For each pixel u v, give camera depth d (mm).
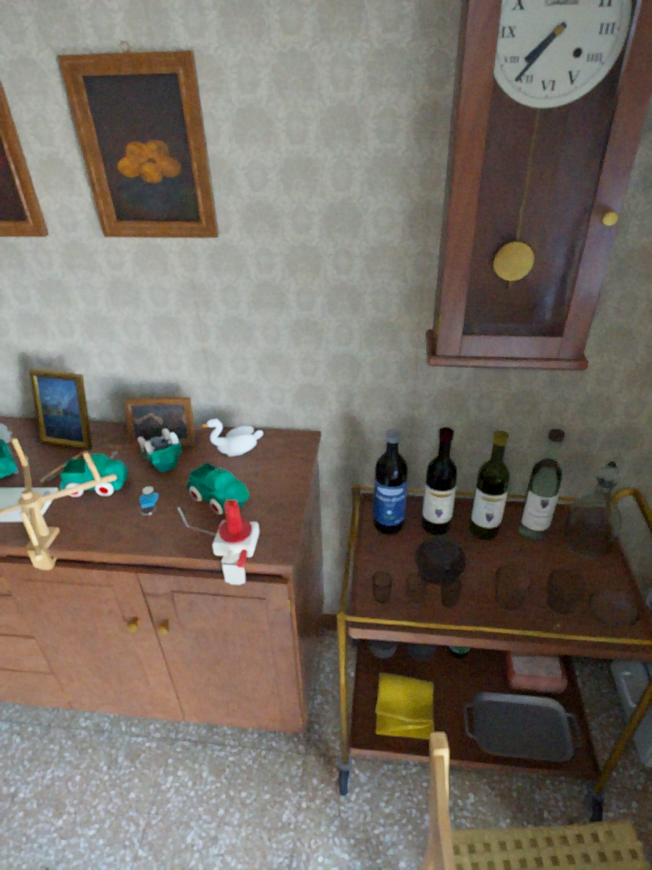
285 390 1463
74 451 1466
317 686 1832
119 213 1240
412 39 1006
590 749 1487
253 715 1504
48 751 1689
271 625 1270
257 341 1391
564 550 1380
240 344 1401
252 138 1129
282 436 1494
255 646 1319
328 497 1661
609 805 1530
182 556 1160
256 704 1469
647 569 1677
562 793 1557
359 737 1534
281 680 1395
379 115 1080
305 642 1464
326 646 1949
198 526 1230
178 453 1347
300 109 1089
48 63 1094
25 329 1449
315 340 1370
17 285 1379
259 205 1202
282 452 1437
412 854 1452
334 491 1644
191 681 1447
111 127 1139
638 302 1227
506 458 1506
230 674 1401
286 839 1487
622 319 1253
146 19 1035
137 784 1607
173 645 1362
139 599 1272
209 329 1387
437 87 1043
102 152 1170
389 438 1292
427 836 1483
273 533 1206
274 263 1272
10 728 1749
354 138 1107
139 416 1445
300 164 1146
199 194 1188
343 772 1548
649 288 1207
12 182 1228
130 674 1457
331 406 1475
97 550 1181
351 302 1304
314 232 1221
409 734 1530
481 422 1450
